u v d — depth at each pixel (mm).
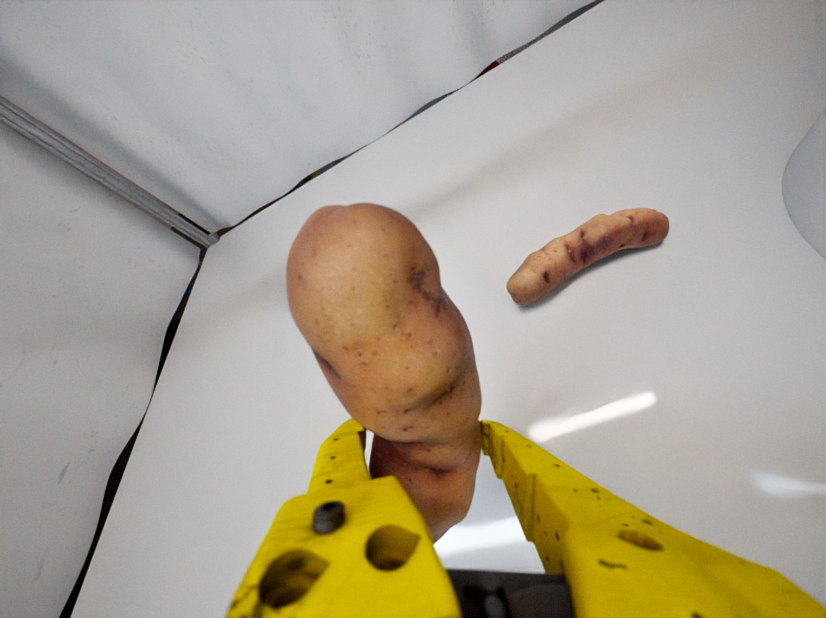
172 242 585
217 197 581
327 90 471
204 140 498
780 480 142
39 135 418
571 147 317
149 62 403
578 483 59
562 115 350
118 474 1363
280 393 319
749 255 195
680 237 220
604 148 296
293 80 456
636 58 345
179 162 516
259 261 500
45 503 317
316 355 58
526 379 217
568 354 213
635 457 169
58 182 439
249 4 380
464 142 412
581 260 219
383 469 77
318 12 391
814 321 165
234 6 383
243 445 304
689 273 205
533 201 301
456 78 491
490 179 348
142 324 487
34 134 419
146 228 544
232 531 258
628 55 354
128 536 309
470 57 472
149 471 348
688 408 170
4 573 272
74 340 384
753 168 223
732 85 268
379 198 435
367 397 52
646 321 202
